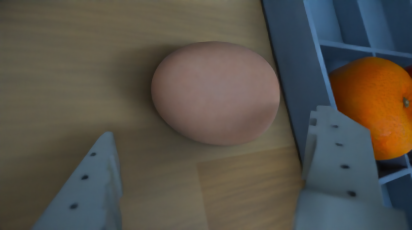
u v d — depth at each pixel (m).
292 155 0.194
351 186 0.078
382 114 0.181
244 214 0.159
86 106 0.125
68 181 0.086
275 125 0.192
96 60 0.132
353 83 0.189
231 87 0.117
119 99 0.134
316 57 0.184
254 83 0.122
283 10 0.199
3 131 0.106
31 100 0.114
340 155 0.088
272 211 0.172
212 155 0.156
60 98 0.120
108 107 0.130
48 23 0.124
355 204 0.060
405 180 0.236
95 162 0.092
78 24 0.131
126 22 0.146
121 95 0.135
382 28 0.321
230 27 0.189
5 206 0.102
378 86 0.183
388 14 0.322
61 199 0.080
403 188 0.237
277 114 0.195
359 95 0.185
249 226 0.159
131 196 0.127
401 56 0.283
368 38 0.250
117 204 0.092
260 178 0.173
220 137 0.126
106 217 0.075
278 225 0.172
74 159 0.117
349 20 0.260
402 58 0.291
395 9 0.318
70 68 0.125
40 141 0.112
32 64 0.117
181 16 0.167
